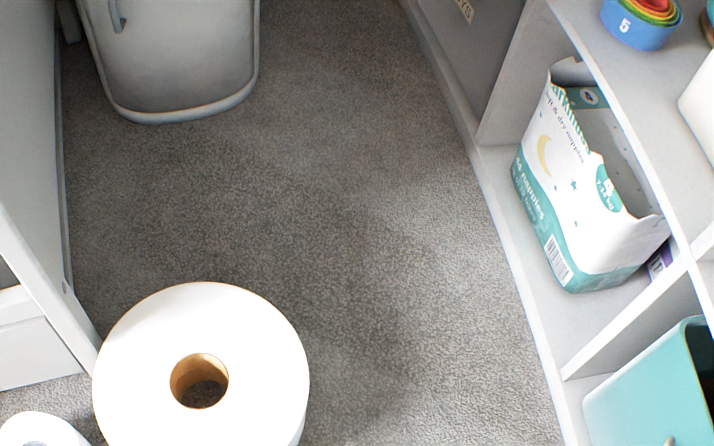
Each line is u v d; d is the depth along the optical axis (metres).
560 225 0.843
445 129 1.011
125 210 0.969
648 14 0.548
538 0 0.650
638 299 0.657
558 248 0.870
